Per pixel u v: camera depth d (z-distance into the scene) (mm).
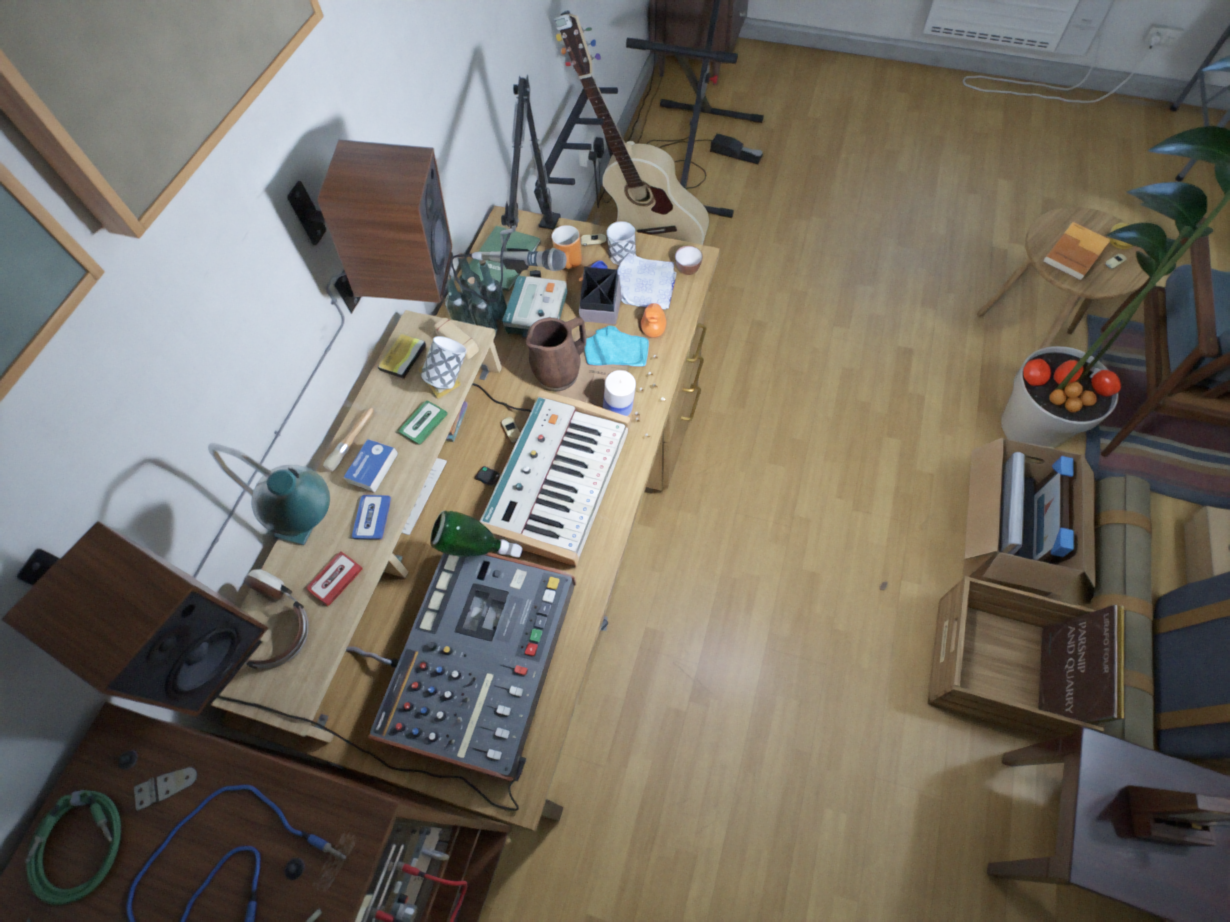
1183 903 1552
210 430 1354
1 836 1123
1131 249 2405
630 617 2386
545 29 2365
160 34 991
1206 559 2295
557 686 1564
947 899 1987
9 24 812
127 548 1000
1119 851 1602
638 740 2207
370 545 1552
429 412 1696
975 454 2424
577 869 2050
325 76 1424
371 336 1807
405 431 1672
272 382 1490
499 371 1950
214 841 1117
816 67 3691
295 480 1129
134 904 1080
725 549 2487
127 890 1089
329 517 1586
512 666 1519
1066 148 3359
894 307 2953
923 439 2663
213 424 1358
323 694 1421
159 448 1248
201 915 1071
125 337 1131
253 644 1202
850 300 2977
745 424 2716
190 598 997
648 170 2627
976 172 3302
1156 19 3230
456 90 1917
